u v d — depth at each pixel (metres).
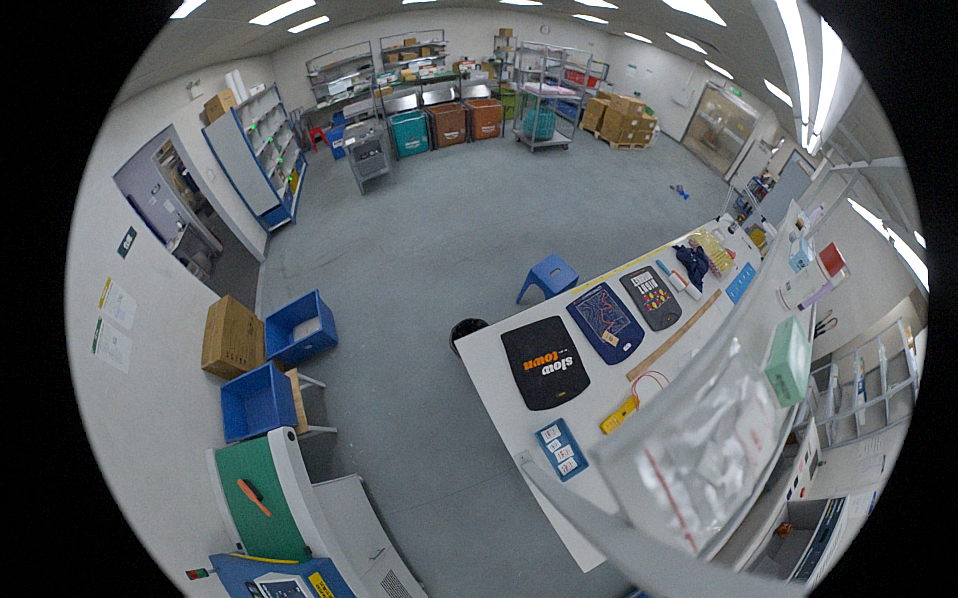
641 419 0.207
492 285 2.069
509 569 0.969
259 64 1.457
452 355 1.755
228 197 1.420
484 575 0.936
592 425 0.784
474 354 0.908
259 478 0.595
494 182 2.824
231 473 0.546
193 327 0.826
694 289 1.053
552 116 2.892
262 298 1.881
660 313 1.011
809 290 0.227
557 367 0.876
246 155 1.379
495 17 3.219
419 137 2.971
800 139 0.480
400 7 2.019
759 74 0.856
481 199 2.638
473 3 2.399
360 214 2.488
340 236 2.312
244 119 1.218
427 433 1.465
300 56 2.189
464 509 1.212
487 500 1.254
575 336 0.960
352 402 1.517
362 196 2.663
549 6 2.242
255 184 1.694
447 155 3.166
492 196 2.674
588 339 0.943
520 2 2.180
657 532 0.147
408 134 2.850
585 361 0.909
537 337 0.935
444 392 1.617
